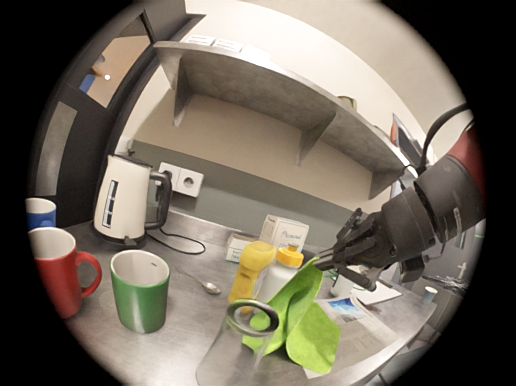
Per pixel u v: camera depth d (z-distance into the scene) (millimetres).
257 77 364
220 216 567
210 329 169
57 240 81
